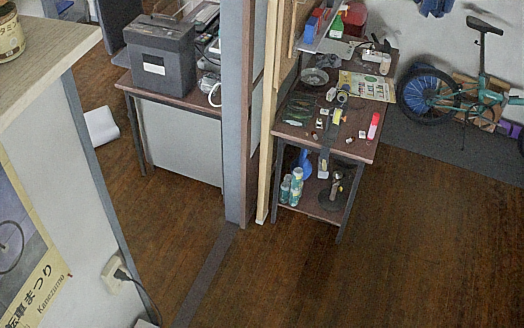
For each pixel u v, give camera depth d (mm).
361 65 2336
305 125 1979
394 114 3179
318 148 1962
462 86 2739
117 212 2489
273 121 1992
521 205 2618
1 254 690
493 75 2919
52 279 871
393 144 2958
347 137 1937
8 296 729
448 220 2528
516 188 2722
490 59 2845
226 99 1848
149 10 4177
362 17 2700
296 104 2078
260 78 1873
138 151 2533
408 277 2259
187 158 2500
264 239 2411
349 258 2340
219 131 2244
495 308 2107
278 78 1748
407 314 2106
